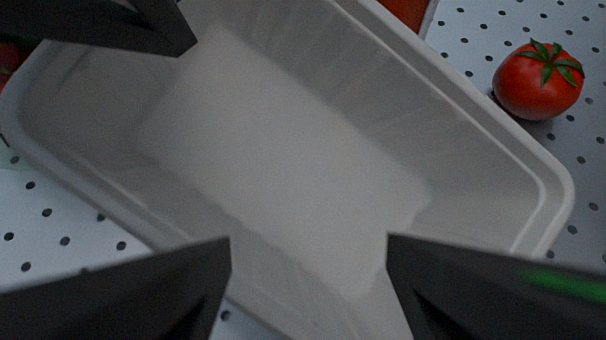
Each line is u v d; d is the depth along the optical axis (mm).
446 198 220
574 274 58
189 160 211
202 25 201
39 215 273
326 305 180
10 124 126
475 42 350
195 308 86
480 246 179
